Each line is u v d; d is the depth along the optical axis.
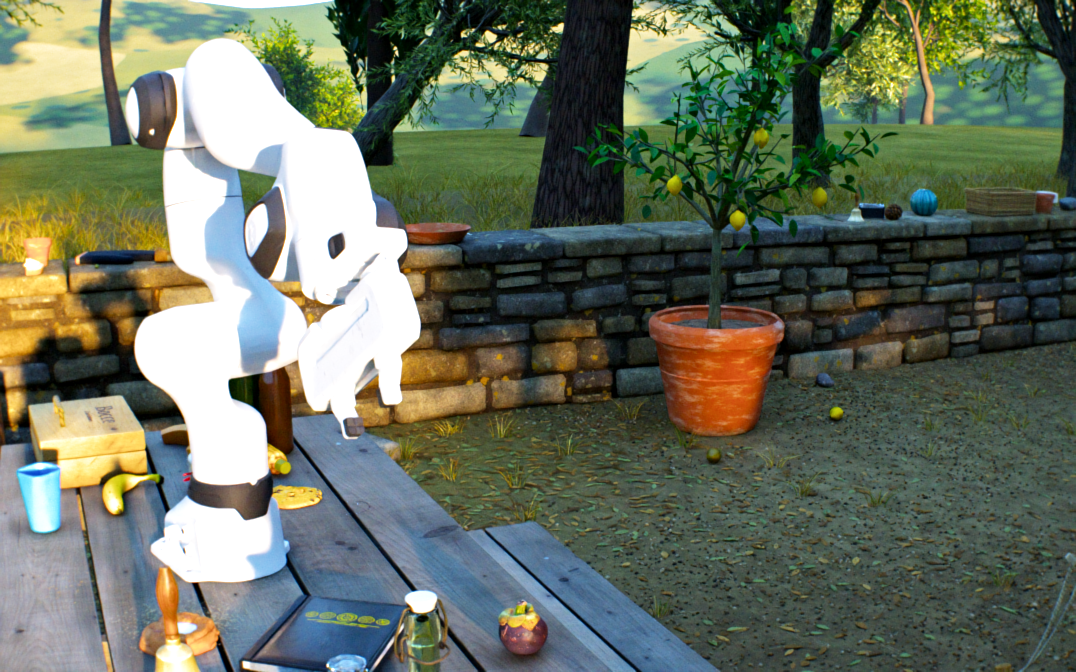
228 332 1.680
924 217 6.333
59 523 1.898
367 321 1.188
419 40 18.952
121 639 1.526
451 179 15.415
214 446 1.703
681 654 2.177
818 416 5.325
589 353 5.519
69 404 2.307
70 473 2.097
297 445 2.415
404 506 2.055
